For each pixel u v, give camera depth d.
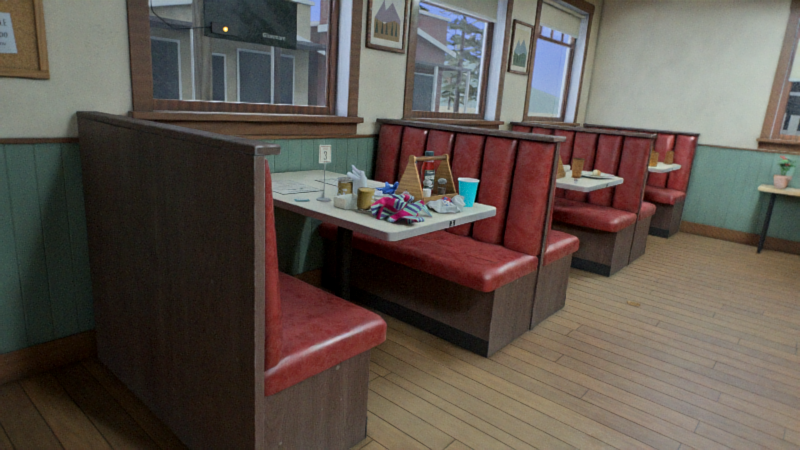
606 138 3.933
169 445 1.666
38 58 1.790
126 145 1.637
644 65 5.359
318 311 1.688
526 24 4.330
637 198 3.840
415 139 2.956
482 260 2.375
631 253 4.006
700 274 3.923
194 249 1.430
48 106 1.857
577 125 5.603
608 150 3.920
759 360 2.564
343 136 2.997
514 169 2.610
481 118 4.334
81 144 1.910
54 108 1.872
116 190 1.747
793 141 4.597
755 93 4.769
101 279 1.980
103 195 1.836
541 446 1.793
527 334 2.670
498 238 2.666
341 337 1.562
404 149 3.013
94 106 1.971
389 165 3.100
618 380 2.274
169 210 1.499
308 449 1.548
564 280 2.980
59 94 1.875
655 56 5.278
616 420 1.976
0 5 1.681
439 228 1.839
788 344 2.776
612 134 3.930
